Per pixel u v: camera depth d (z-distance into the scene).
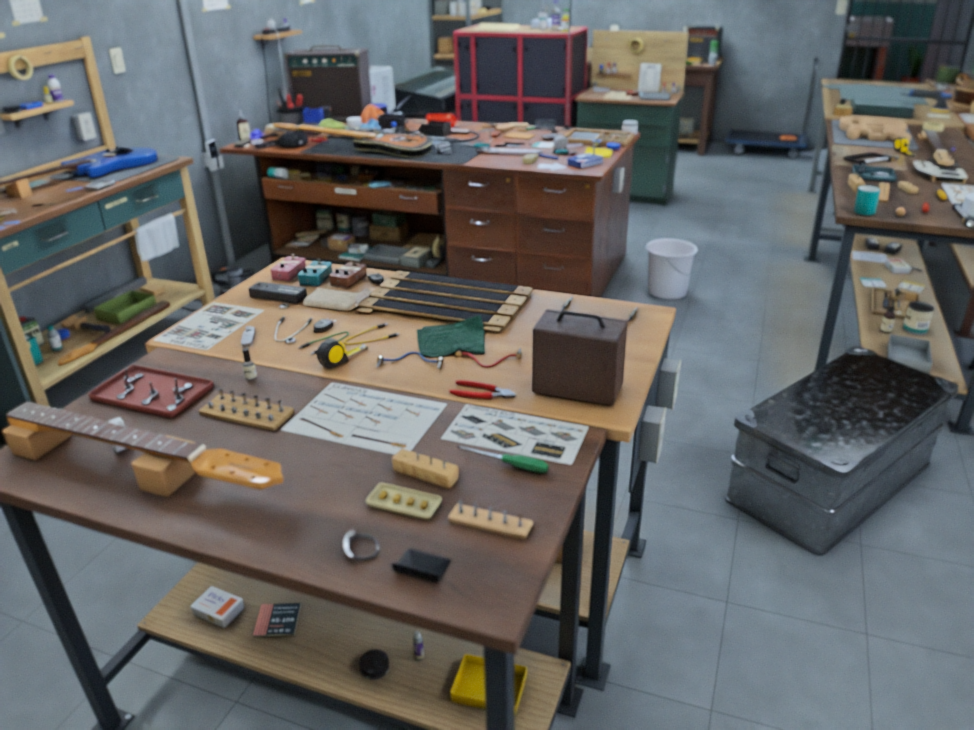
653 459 1.796
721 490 2.743
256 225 5.000
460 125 4.683
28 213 2.941
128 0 3.722
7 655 2.141
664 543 2.509
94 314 3.715
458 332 1.996
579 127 5.590
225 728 1.935
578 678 2.041
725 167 6.601
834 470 2.269
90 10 3.525
